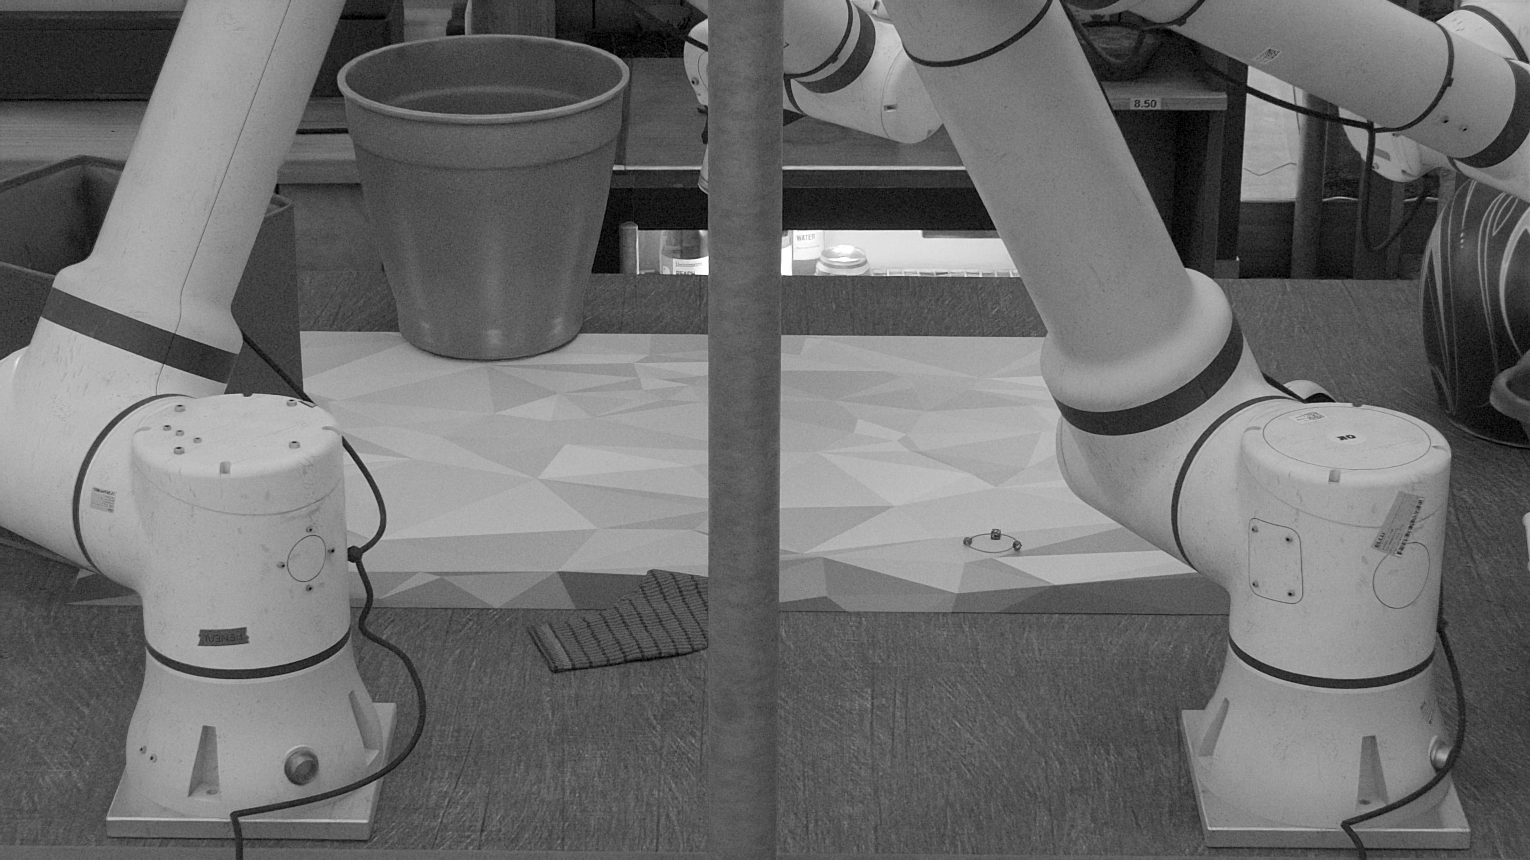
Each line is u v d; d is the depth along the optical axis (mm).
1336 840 2678
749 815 2432
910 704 2904
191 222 2758
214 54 2758
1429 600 2659
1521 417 2888
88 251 3389
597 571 3141
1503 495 3317
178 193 2756
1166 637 3026
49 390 2746
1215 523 2693
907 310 3771
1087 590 3111
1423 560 2635
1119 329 2694
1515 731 2866
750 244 2271
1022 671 2962
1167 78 5771
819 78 3083
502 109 3742
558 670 2954
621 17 6022
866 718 2880
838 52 3061
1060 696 2919
